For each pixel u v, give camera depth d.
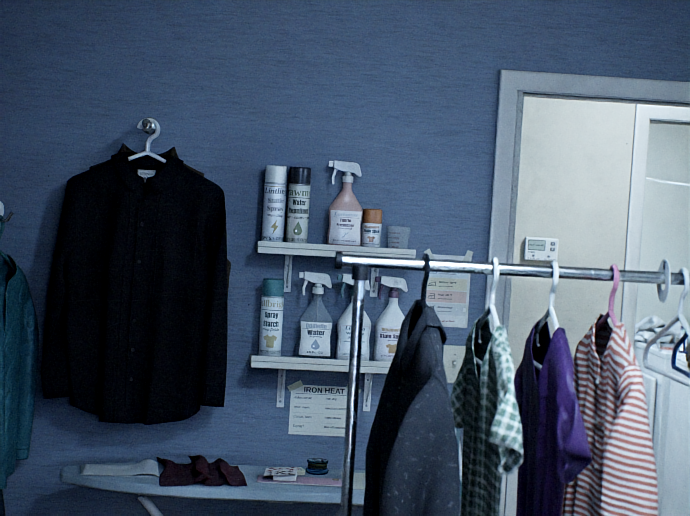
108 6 4.768
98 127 4.787
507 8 4.873
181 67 4.798
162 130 4.804
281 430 4.891
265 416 4.884
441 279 4.905
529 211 6.358
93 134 4.787
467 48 4.870
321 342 4.771
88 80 4.776
